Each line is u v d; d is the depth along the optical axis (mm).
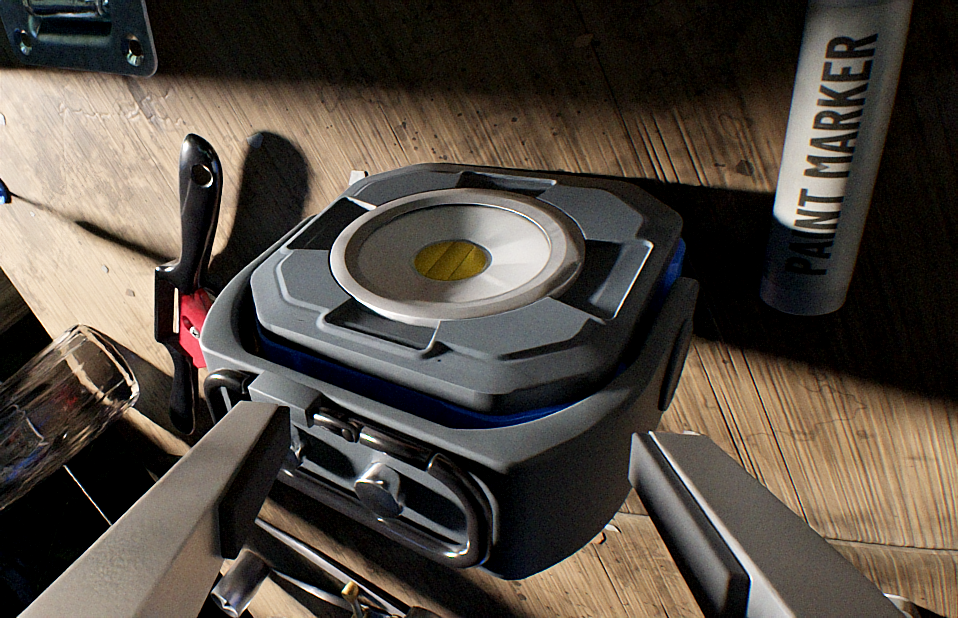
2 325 682
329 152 252
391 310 161
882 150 138
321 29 224
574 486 127
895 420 175
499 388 134
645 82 169
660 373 138
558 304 147
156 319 377
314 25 225
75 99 342
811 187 145
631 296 144
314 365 170
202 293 340
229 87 267
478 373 138
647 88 170
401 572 402
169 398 438
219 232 327
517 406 135
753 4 146
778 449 201
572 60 178
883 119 133
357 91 229
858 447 185
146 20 251
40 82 354
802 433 194
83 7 270
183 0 256
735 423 206
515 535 131
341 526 419
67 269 467
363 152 242
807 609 52
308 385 152
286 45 237
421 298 167
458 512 138
